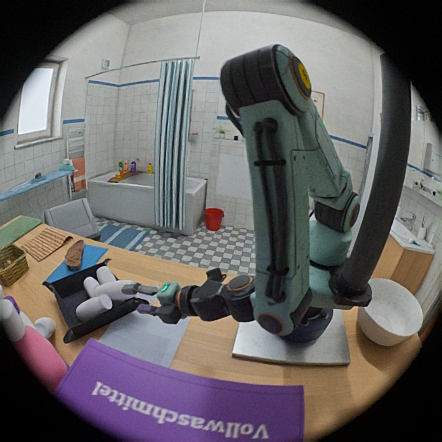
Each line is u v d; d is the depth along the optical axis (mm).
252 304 229
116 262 643
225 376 343
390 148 202
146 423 94
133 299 446
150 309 343
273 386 135
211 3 1762
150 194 2612
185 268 664
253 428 98
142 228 2803
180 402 118
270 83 125
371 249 255
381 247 250
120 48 2369
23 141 1573
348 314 498
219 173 2862
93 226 1277
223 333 449
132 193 2661
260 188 170
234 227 3091
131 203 2722
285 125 142
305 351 384
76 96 2012
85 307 382
